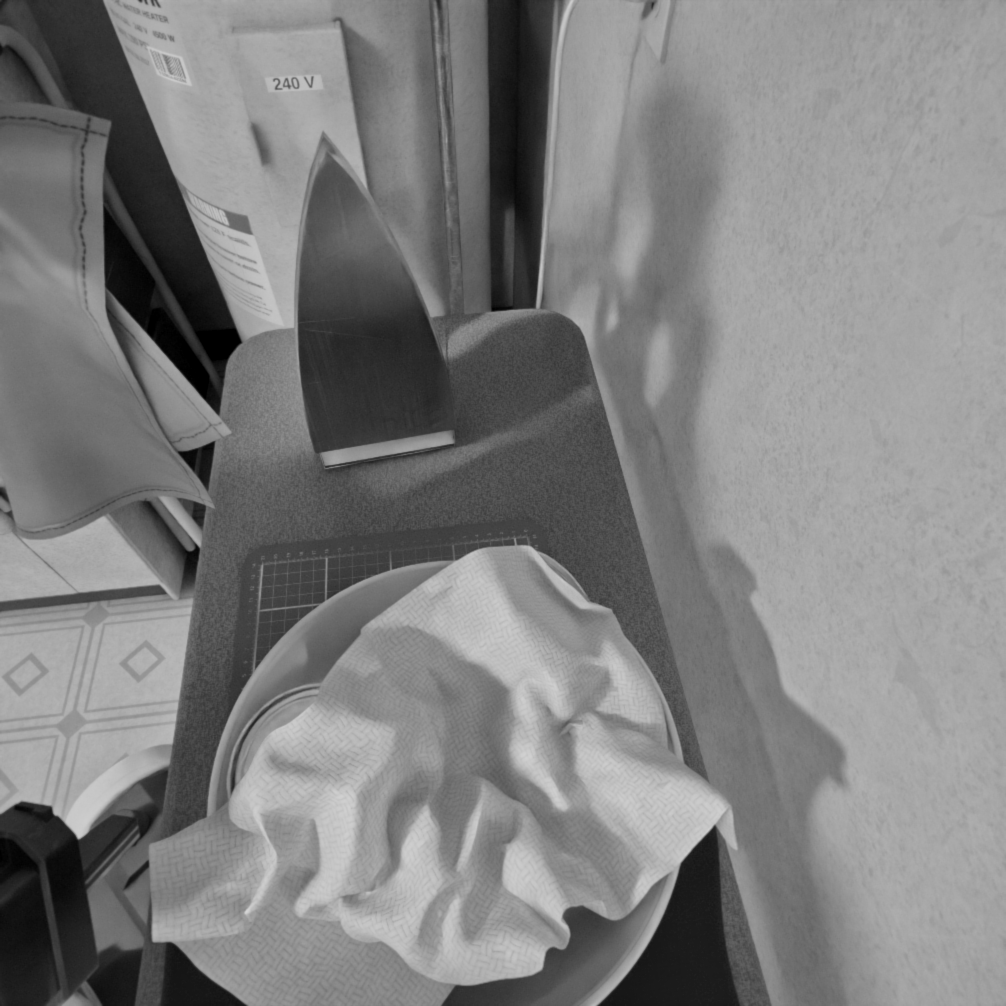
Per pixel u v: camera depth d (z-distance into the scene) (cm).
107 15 122.7
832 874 44.0
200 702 48.2
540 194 126.0
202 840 29.2
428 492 58.4
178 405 28.1
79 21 122.9
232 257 106.7
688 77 54.1
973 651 29.8
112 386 29.2
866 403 35.6
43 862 37.1
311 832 28.4
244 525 56.5
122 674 138.6
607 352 88.4
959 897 32.3
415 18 82.3
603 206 83.2
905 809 35.8
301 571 53.8
